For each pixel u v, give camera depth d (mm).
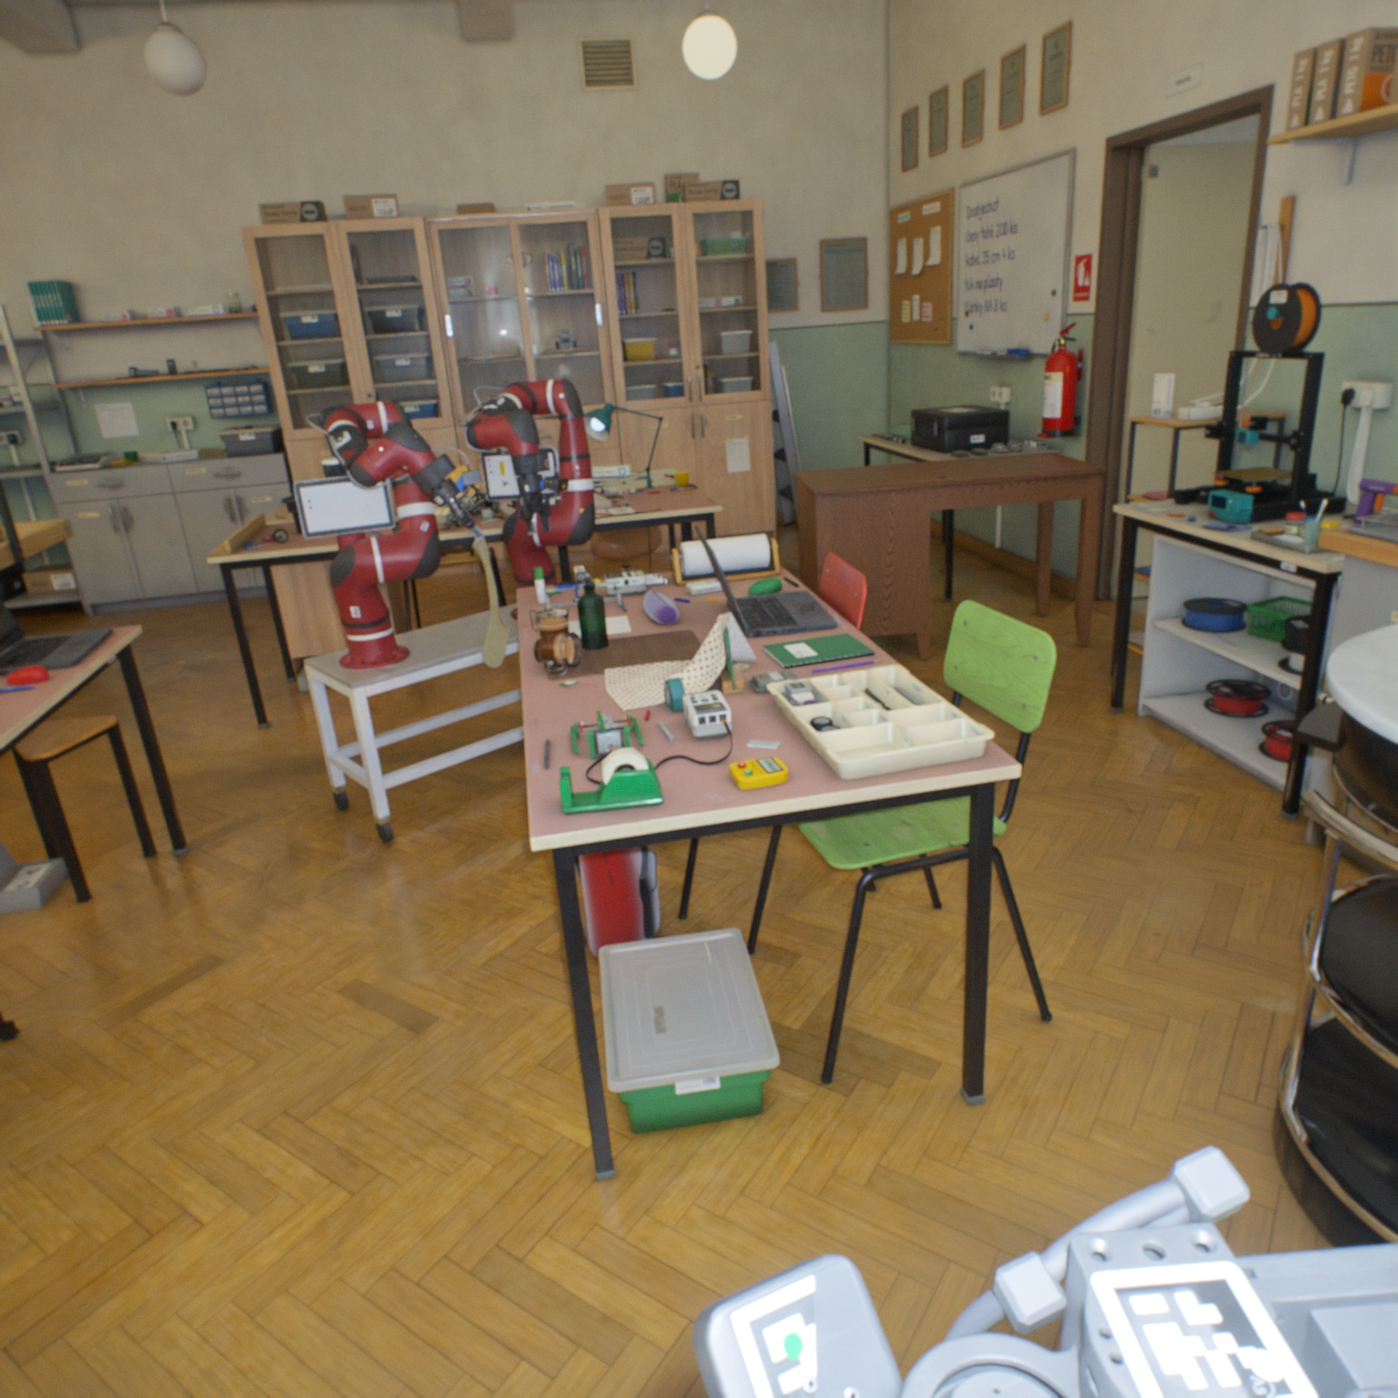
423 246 5725
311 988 2382
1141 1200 221
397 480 2610
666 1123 1881
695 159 6332
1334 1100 1653
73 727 2865
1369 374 3107
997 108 5104
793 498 6702
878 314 6870
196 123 5774
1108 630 4490
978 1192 1709
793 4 6148
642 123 6208
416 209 6130
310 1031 2232
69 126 5665
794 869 2743
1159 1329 192
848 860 1901
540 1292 1587
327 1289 1618
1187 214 4333
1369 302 3073
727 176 6400
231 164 5872
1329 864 1486
